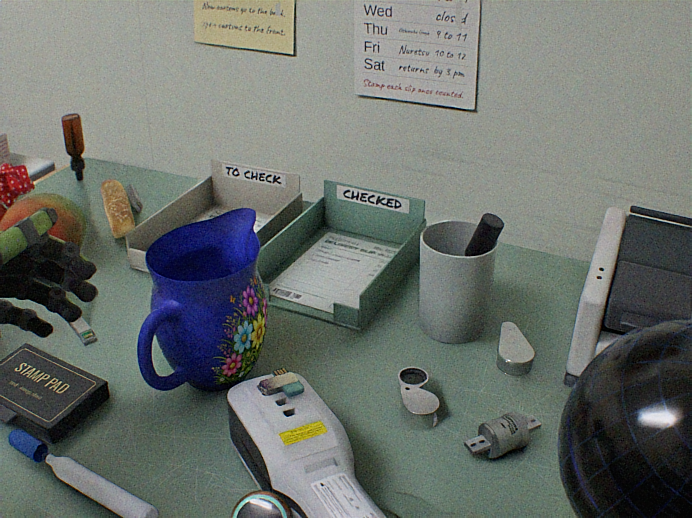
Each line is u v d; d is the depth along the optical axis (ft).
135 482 1.744
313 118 2.976
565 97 2.501
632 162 2.501
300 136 3.042
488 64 2.565
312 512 1.519
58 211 2.484
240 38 2.927
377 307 2.402
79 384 1.972
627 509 1.104
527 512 1.677
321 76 2.871
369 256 2.695
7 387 1.945
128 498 1.622
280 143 3.100
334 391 2.066
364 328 2.331
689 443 1.047
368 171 2.984
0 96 3.720
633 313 1.868
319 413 1.724
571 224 2.714
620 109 2.434
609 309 1.897
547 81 2.502
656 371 1.129
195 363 1.930
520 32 2.461
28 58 3.501
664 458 1.061
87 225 2.929
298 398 1.755
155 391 2.049
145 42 3.149
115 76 3.311
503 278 2.599
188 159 3.354
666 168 2.455
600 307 1.897
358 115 2.884
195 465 1.805
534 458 1.834
